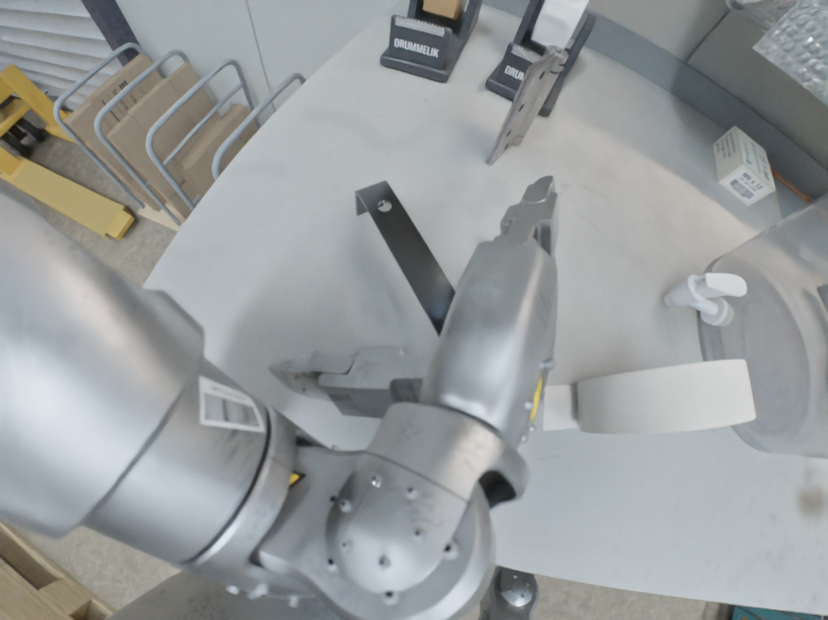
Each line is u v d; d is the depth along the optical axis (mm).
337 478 92
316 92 322
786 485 230
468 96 347
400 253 222
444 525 71
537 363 108
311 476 93
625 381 162
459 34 361
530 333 106
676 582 192
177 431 60
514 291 112
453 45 358
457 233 278
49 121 1180
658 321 275
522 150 325
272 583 72
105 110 628
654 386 148
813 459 243
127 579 738
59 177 1121
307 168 284
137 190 988
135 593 726
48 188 1094
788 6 171
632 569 195
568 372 247
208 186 856
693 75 401
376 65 350
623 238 303
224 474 66
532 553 196
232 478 67
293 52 723
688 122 422
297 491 88
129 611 104
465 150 313
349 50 358
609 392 171
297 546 76
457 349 110
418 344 242
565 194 311
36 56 919
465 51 385
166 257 240
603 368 252
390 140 306
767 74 352
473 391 101
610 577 192
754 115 394
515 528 202
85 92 1085
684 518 212
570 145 341
